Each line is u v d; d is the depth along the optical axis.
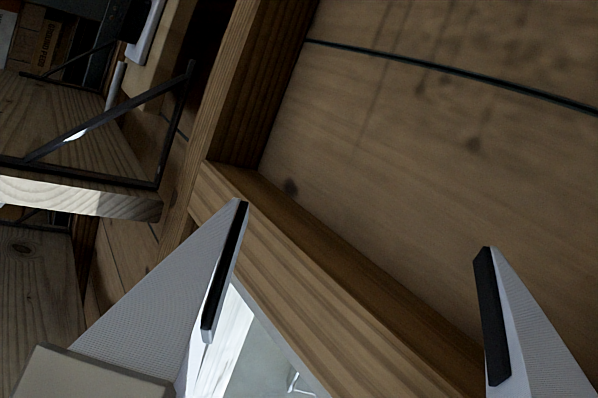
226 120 0.272
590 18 0.130
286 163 0.273
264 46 0.264
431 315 0.162
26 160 0.257
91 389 0.050
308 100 0.264
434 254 0.175
